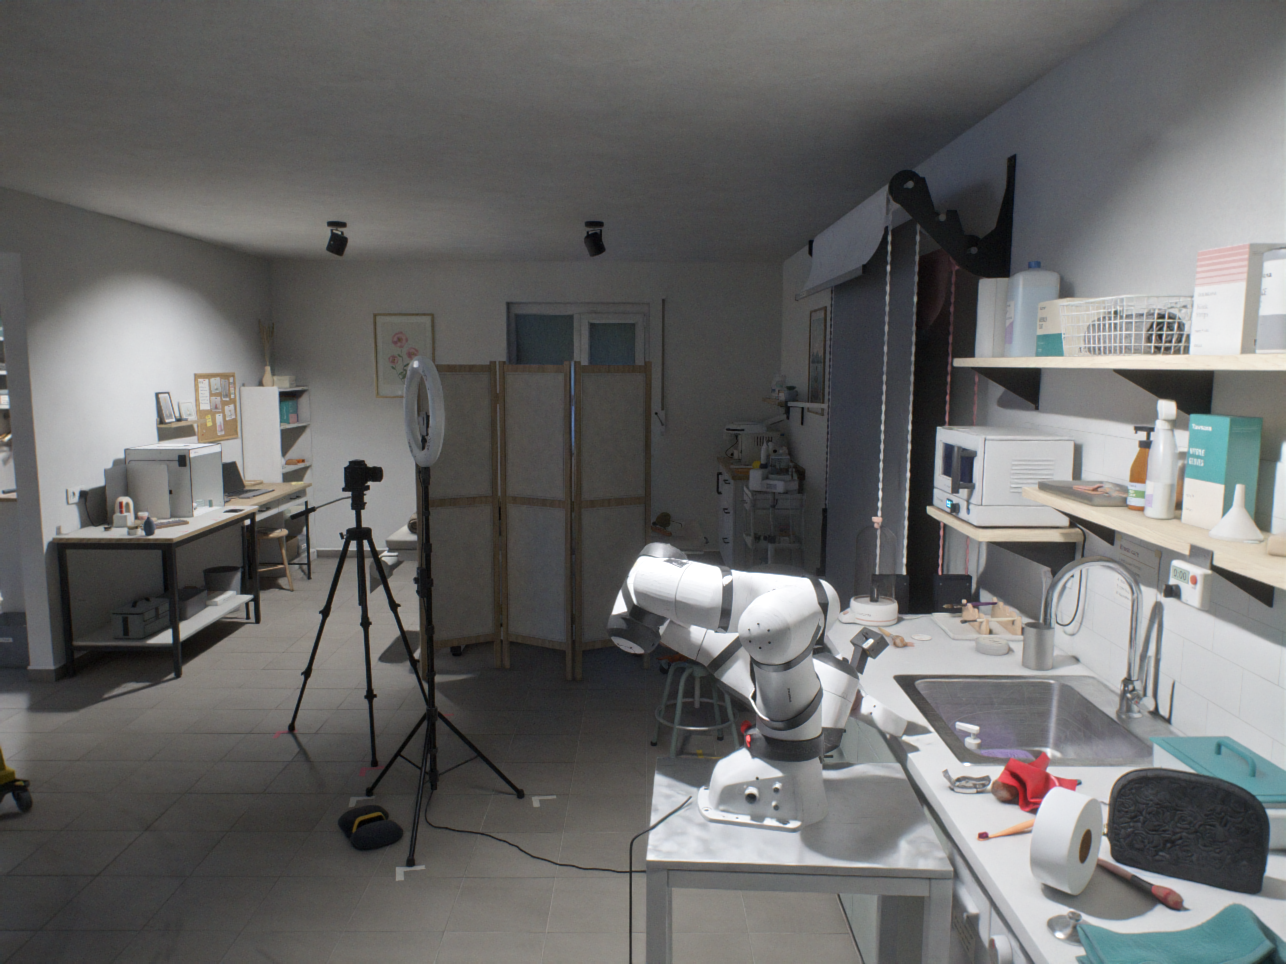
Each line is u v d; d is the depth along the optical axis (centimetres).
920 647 260.3
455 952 270.5
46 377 489.6
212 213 536.0
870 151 372.3
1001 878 143.6
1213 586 190.2
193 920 285.5
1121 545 226.5
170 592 497.2
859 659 193.8
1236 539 164.0
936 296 322.0
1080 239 250.3
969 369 335.0
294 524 803.9
